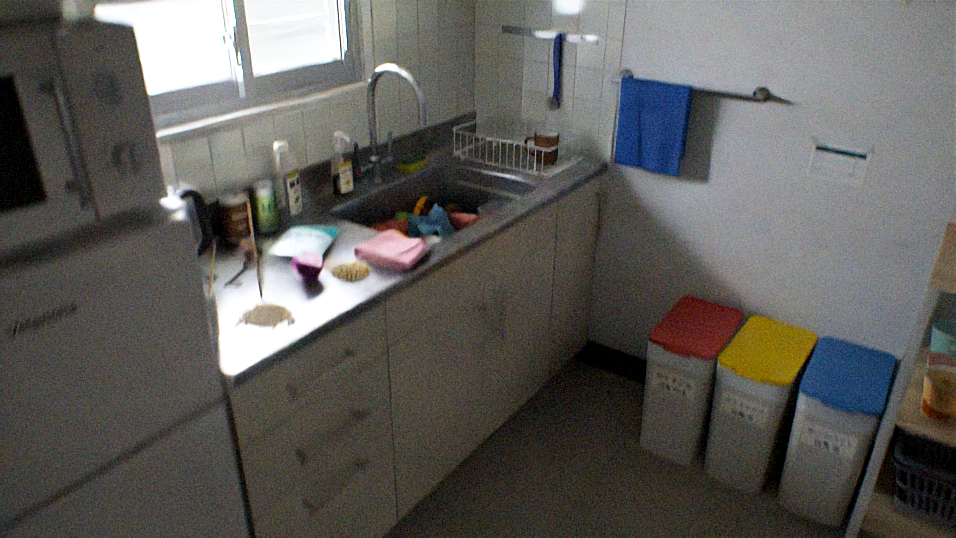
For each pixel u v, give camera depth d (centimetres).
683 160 229.5
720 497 218.3
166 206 110.0
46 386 99.9
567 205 230.9
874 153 197.0
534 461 231.8
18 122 92.0
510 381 231.2
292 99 199.1
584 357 281.7
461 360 201.7
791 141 208.4
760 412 205.8
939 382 172.3
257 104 190.6
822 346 214.3
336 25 207.5
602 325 272.0
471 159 242.4
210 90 182.3
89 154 99.7
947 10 176.2
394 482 189.9
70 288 99.0
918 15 179.9
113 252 102.7
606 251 258.9
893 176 196.4
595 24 229.3
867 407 188.0
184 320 115.9
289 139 200.0
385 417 178.3
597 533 205.2
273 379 142.5
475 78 263.7
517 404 240.3
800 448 203.0
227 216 179.1
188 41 174.7
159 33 168.1
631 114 225.0
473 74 262.7
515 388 235.7
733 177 222.1
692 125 223.6
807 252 217.4
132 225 107.5
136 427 113.8
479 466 229.4
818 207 210.8
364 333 162.4
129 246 104.5
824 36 193.7
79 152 98.6
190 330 117.4
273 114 192.3
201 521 130.7
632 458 233.5
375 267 171.4
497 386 224.5
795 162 209.9
